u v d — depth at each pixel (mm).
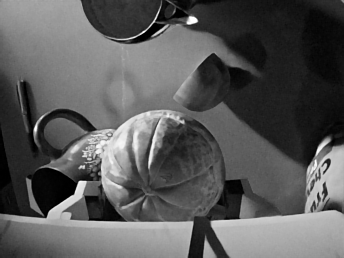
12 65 451
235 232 150
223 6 297
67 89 421
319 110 299
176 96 297
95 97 406
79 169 313
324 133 293
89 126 388
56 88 429
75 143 345
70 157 327
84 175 310
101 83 394
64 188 388
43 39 405
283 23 280
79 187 196
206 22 311
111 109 403
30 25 405
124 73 374
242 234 149
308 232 146
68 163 317
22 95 455
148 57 353
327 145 269
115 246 143
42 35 403
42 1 380
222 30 308
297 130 317
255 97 322
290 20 276
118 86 385
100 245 143
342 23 255
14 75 458
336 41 265
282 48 291
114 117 407
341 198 199
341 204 197
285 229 150
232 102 335
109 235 149
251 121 334
